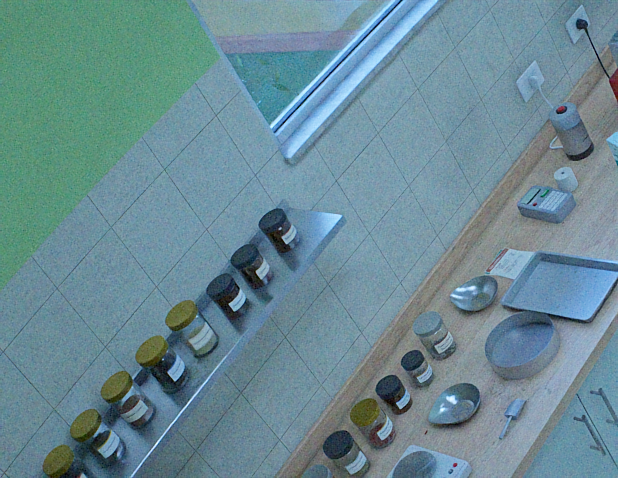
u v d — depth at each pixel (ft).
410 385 10.303
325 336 10.122
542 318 10.161
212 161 8.892
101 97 7.968
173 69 8.461
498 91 11.602
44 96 7.566
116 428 8.247
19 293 7.598
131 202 8.316
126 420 8.054
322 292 10.032
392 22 10.553
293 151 9.500
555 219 11.176
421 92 10.715
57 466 7.537
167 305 8.704
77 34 7.711
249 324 8.550
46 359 7.842
